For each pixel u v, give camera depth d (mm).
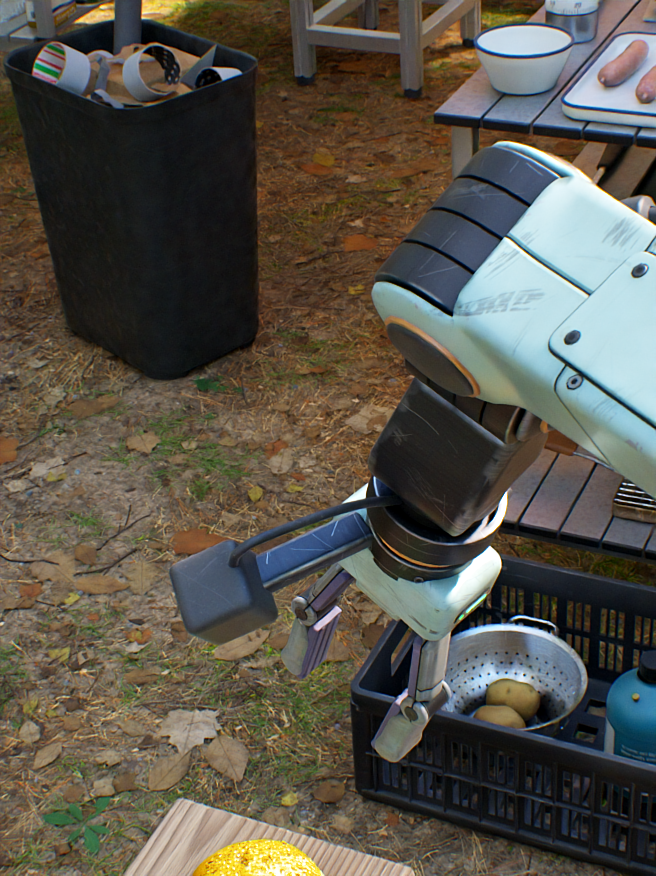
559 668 1966
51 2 3347
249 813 1903
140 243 2598
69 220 2723
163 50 2582
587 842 1794
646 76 1762
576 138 1725
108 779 1963
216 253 2683
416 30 3693
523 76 1785
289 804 1912
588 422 368
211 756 1983
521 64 1772
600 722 1983
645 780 1701
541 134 1739
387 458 512
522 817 1817
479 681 1999
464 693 1987
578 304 380
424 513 515
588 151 2221
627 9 2034
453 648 1978
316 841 854
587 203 398
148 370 2749
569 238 394
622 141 1705
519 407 461
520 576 2011
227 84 2539
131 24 2751
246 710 2051
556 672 1971
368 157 3511
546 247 397
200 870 805
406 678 1989
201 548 2345
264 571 511
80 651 2165
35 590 2287
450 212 418
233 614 495
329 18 3913
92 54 2736
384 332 2855
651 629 1968
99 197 2611
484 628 1993
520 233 402
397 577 552
